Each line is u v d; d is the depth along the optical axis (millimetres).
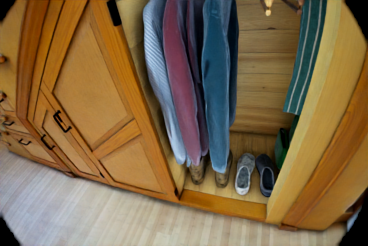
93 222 979
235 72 787
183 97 522
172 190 896
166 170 778
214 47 404
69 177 1272
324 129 406
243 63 949
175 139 673
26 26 459
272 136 1199
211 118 561
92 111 665
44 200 1136
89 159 977
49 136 975
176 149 712
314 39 497
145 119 594
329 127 398
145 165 814
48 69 583
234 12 671
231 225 861
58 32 464
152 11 428
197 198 956
